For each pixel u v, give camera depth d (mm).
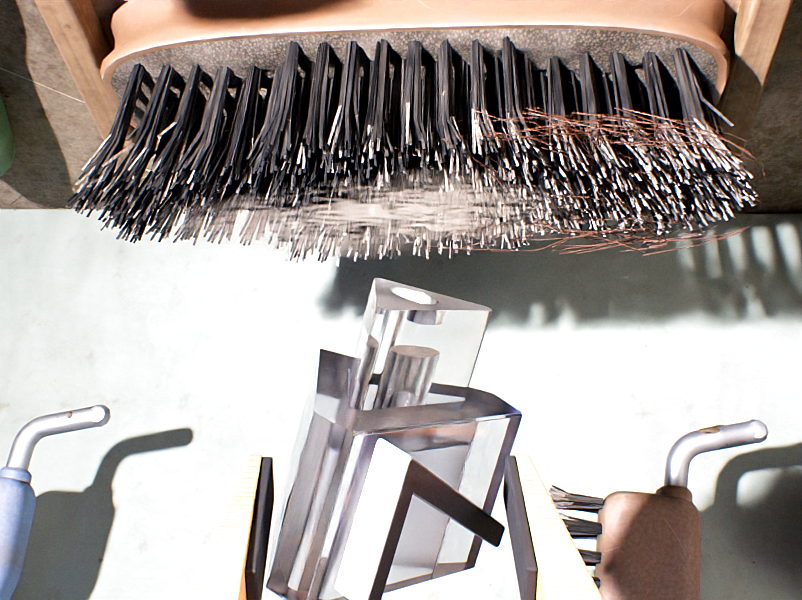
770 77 423
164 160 320
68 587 440
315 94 321
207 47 336
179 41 336
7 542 391
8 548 391
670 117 322
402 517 182
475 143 307
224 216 349
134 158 327
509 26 322
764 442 447
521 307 485
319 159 328
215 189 333
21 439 408
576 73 335
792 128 449
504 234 343
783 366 463
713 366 465
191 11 343
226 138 336
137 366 485
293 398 472
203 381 479
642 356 470
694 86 317
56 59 437
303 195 338
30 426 410
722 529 432
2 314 503
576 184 334
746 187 314
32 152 493
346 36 329
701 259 490
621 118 301
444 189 338
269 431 466
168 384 480
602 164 308
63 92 455
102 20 369
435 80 329
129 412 475
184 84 349
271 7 337
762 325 472
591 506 382
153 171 324
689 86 316
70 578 442
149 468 462
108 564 443
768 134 453
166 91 339
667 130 311
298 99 340
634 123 311
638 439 452
